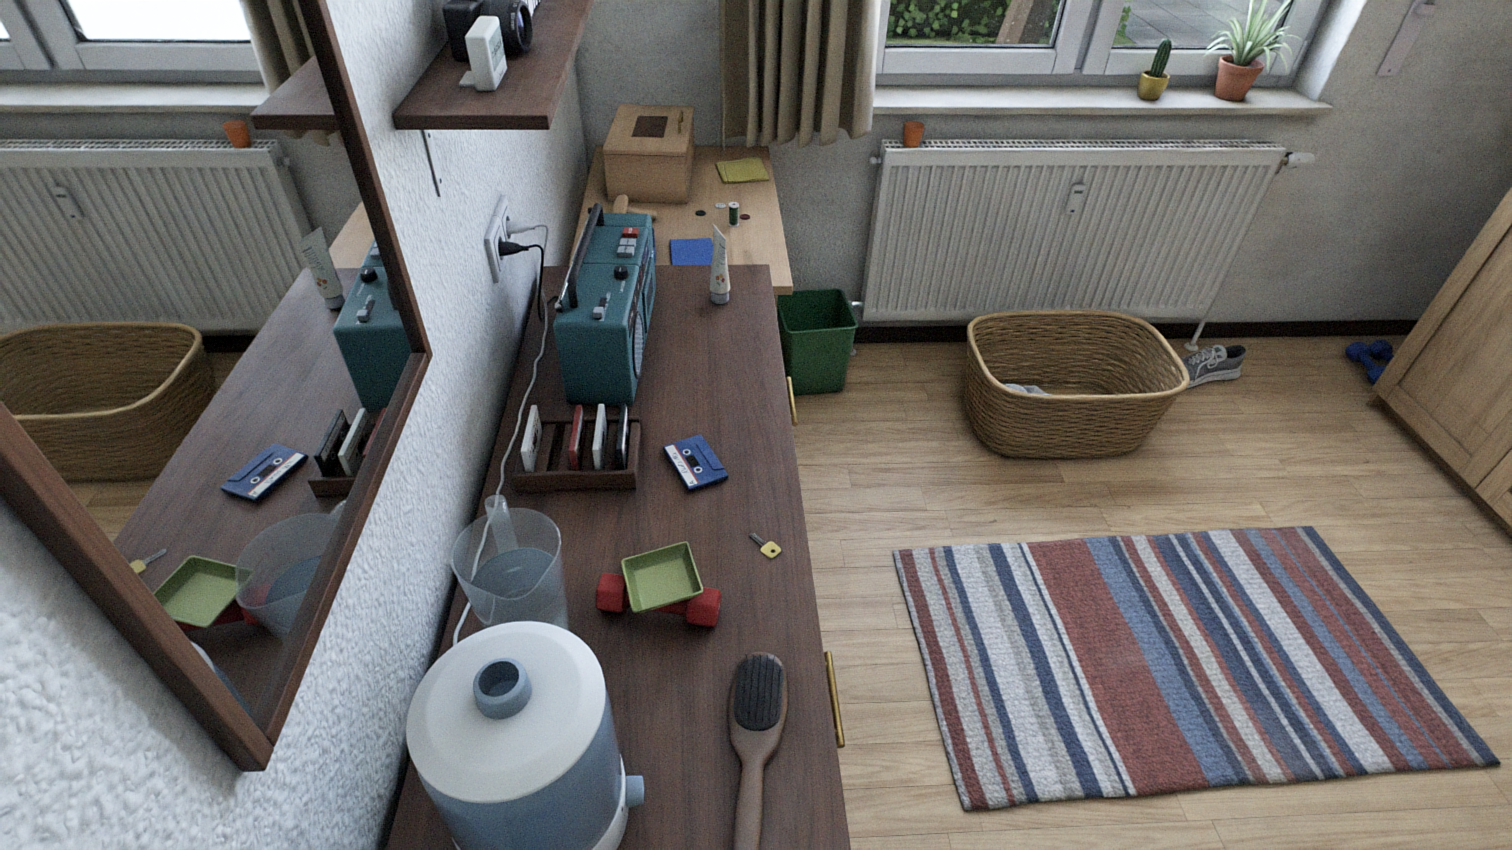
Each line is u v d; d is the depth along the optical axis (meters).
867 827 1.613
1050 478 2.370
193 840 0.521
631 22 2.129
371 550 0.805
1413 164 2.532
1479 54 2.312
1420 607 2.051
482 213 1.235
